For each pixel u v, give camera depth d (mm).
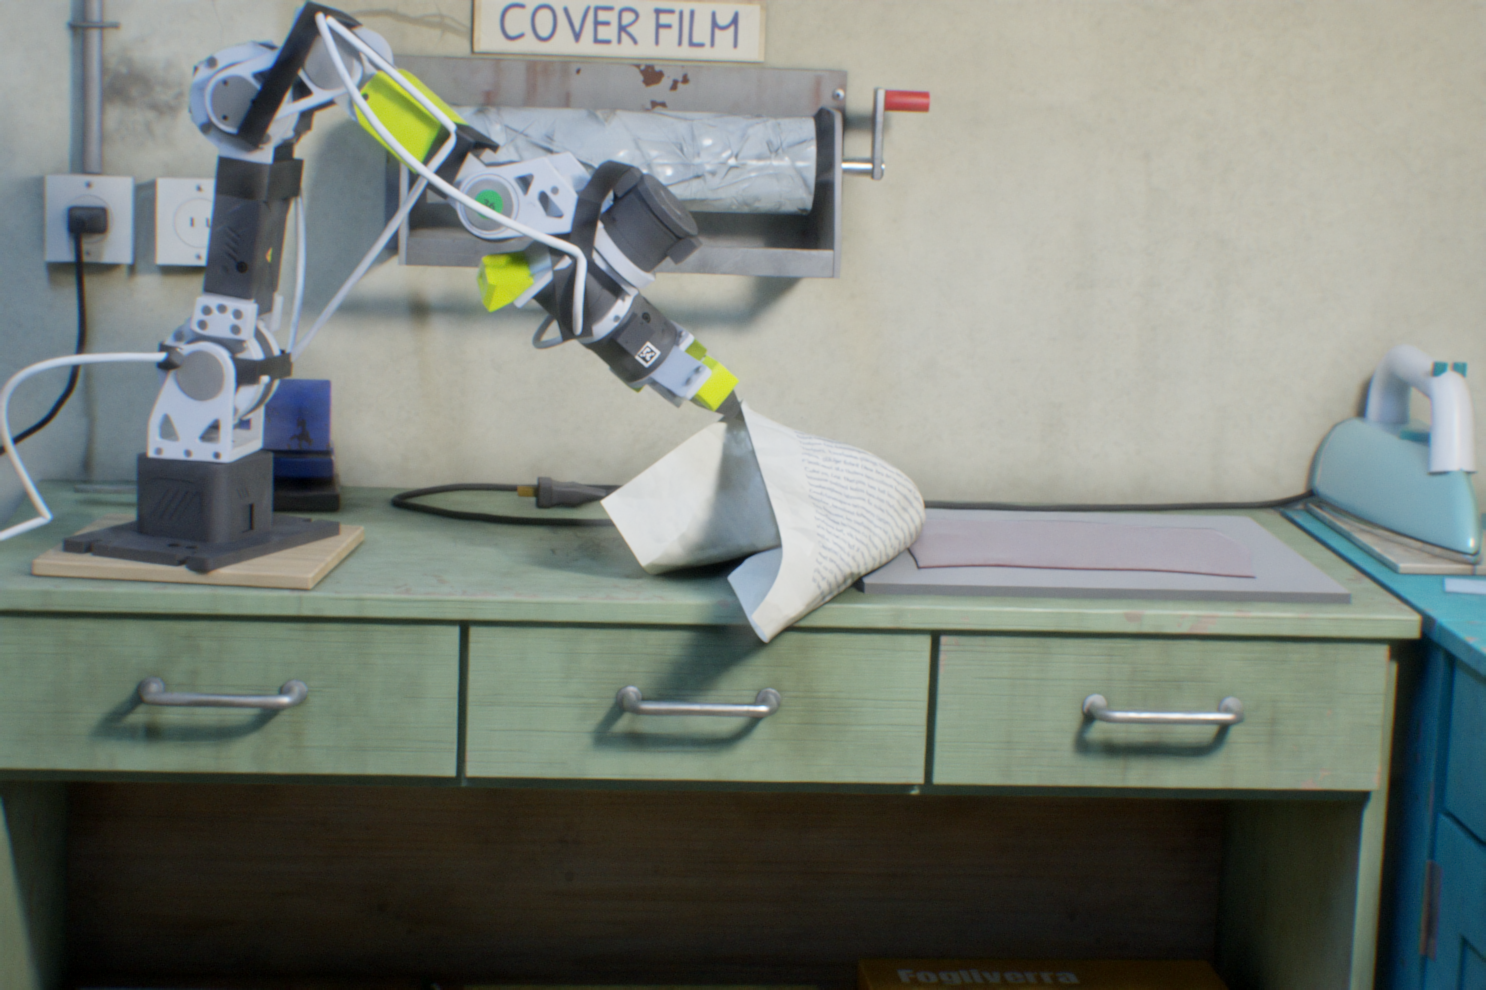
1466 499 2539
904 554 2478
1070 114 2739
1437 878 2354
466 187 2281
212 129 2319
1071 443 2787
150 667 2297
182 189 2659
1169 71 2740
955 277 2754
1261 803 2709
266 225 2335
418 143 2289
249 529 2386
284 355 2380
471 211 2281
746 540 2381
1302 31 2743
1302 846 2576
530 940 2812
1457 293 2792
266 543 2357
